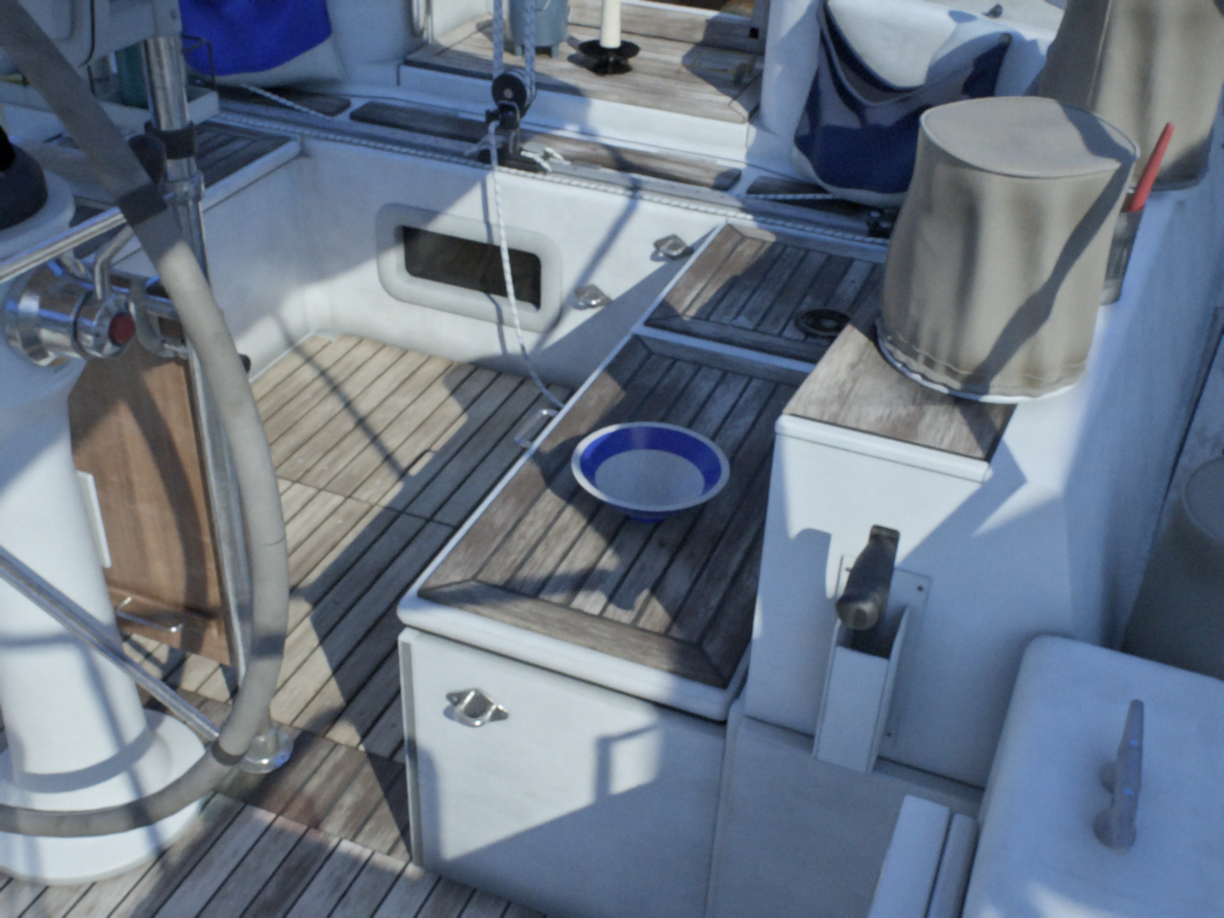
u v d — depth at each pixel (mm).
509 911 1720
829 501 1233
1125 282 1479
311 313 2950
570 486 1743
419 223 2739
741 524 1688
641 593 1568
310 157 2763
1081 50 1666
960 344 1233
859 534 1239
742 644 1500
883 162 2400
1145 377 1531
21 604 1575
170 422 1693
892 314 1307
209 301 971
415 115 2830
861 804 1377
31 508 1518
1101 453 1295
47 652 1618
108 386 1703
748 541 1659
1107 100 1648
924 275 1249
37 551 1546
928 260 1239
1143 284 1499
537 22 2889
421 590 1558
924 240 1234
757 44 3035
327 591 2239
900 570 1240
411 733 1636
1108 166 1145
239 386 998
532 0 2472
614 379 1973
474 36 3073
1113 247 1392
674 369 2004
